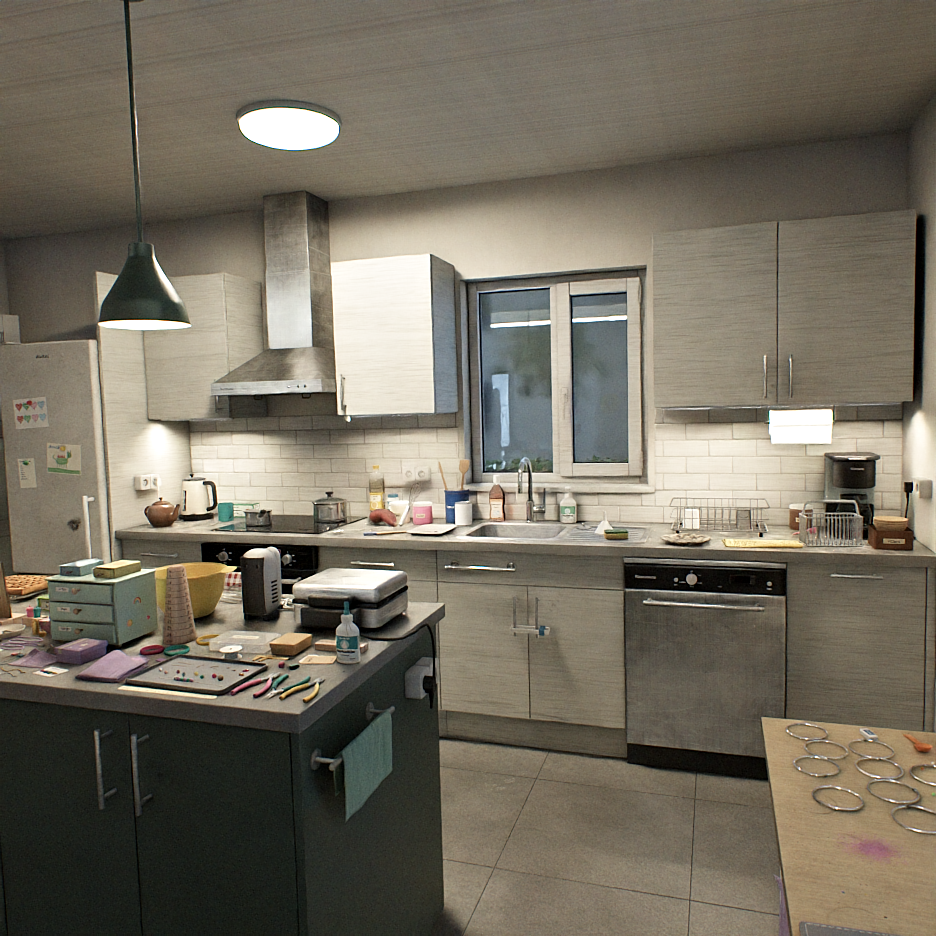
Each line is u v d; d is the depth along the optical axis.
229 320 3.832
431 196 3.769
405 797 1.980
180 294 3.861
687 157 3.381
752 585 2.872
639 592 3.008
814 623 2.848
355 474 4.014
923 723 2.772
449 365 3.688
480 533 3.555
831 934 1.007
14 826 1.728
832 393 2.982
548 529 3.563
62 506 3.787
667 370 3.165
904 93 2.725
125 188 3.617
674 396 3.165
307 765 1.505
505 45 2.278
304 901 1.504
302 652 1.800
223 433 4.243
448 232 3.758
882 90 2.693
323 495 4.083
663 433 3.516
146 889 1.625
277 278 3.803
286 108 2.645
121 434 3.808
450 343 3.703
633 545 3.017
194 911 1.590
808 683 2.872
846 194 3.213
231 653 1.758
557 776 3.031
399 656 1.944
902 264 2.873
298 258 3.764
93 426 3.687
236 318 3.888
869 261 2.906
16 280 4.610
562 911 2.226
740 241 3.039
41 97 2.560
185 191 3.693
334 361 3.834
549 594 3.152
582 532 3.378
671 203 3.429
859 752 1.542
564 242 3.589
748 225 3.025
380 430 3.950
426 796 2.124
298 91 2.567
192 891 1.587
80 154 3.129
